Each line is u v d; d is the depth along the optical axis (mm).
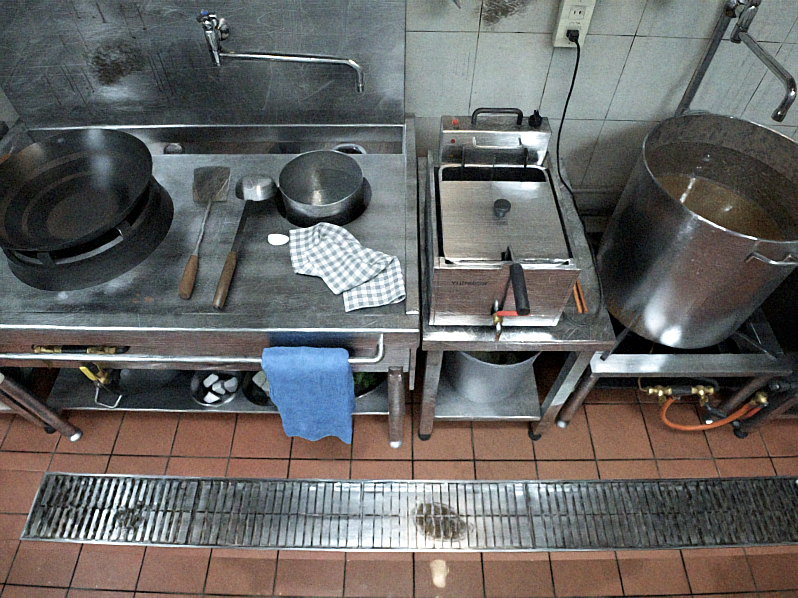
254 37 1247
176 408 1558
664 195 1134
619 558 1456
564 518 1628
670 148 1392
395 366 1242
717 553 1458
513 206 1072
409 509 1647
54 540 1476
